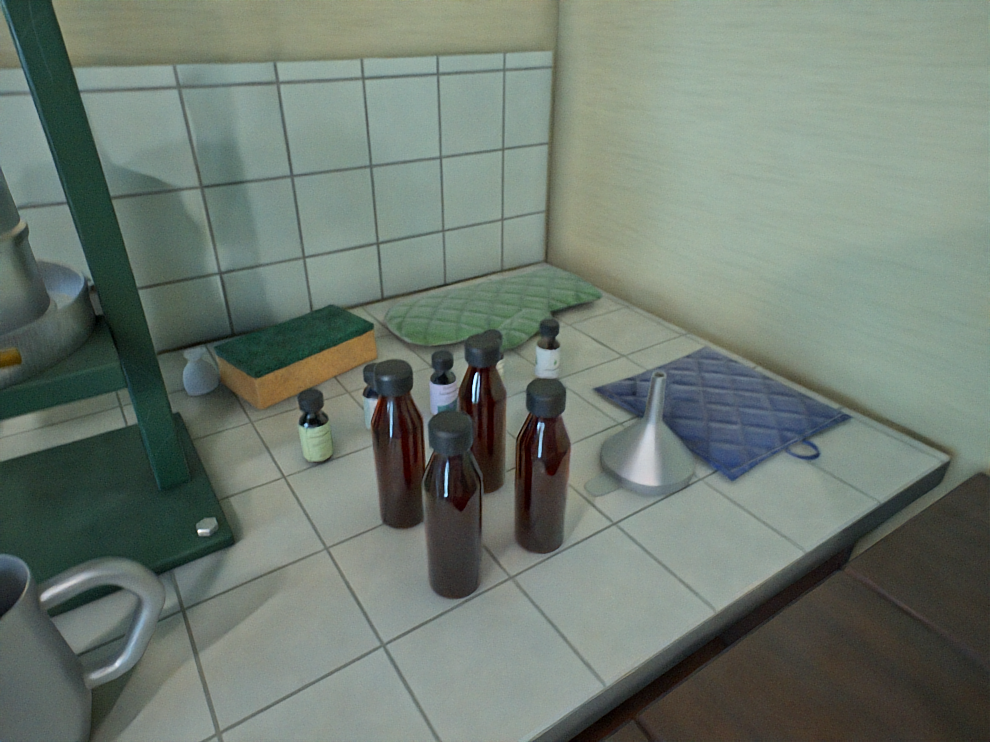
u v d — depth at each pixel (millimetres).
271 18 705
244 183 741
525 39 881
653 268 868
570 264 1014
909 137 576
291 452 596
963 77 534
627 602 450
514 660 410
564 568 476
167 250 725
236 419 643
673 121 779
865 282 640
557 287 877
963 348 585
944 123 553
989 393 578
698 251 798
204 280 760
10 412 388
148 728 375
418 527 512
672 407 645
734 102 706
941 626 437
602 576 470
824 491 553
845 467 581
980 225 550
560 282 891
